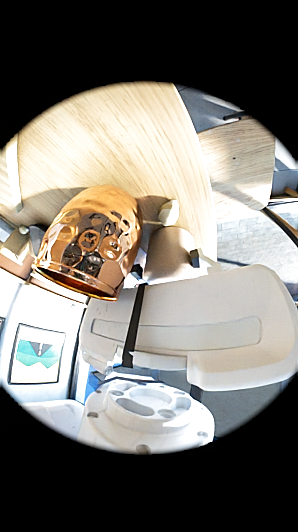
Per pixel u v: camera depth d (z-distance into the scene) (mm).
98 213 56
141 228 94
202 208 106
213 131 119
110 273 61
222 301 54
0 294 342
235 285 55
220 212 335
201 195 92
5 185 57
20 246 175
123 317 83
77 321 847
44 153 52
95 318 98
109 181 93
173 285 81
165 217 109
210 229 130
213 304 56
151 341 61
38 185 85
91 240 52
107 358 62
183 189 92
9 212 118
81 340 84
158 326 67
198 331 52
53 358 537
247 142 104
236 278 57
